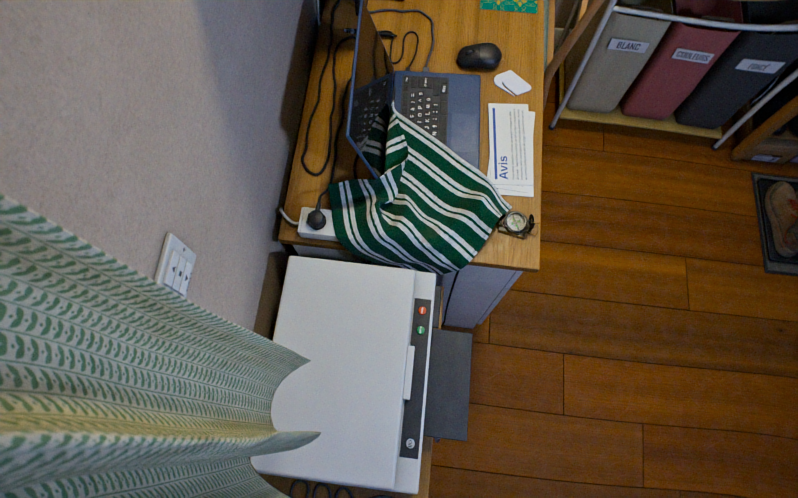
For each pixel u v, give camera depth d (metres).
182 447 0.272
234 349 0.515
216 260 0.796
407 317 0.973
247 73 0.847
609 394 1.672
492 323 1.748
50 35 0.394
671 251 1.842
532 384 1.681
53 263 0.241
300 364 0.730
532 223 1.036
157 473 0.439
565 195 1.913
